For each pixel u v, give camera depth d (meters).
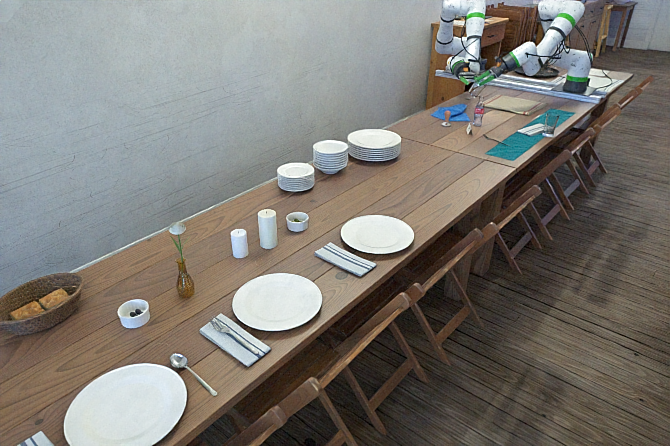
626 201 3.763
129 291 1.586
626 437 2.001
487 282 2.887
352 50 4.042
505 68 3.032
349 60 4.054
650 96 6.188
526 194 2.161
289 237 1.869
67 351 1.359
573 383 2.240
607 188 3.954
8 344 1.382
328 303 1.537
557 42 3.079
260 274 1.671
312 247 1.810
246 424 1.565
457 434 2.011
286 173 2.193
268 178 3.759
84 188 2.663
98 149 2.653
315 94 3.865
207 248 1.803
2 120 2.259
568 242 3.262
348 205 2.089
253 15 3.159
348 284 1.621
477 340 2.476
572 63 3.383
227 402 1.216
